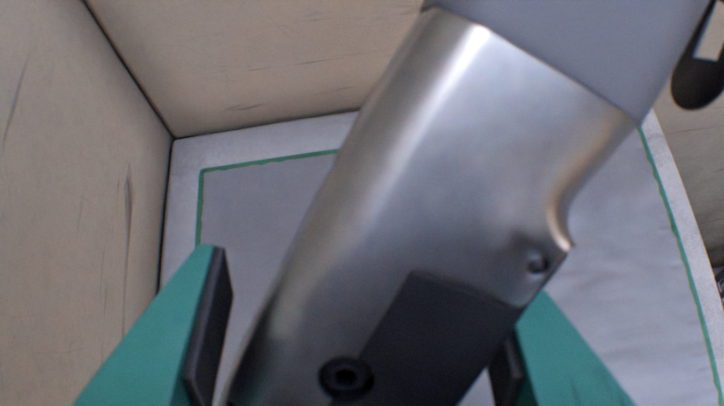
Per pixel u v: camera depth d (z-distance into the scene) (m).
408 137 0.081
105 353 0.343
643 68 0.077
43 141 0.304
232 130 0.499
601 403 0.080
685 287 0.382
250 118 0.494
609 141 0.082
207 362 0.096
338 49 0.430
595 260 0.401
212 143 0.494
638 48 0.076
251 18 0.393
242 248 0.441
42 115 0.305
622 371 0.361
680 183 0.422
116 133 0.402
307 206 0.451
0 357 0.239
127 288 0.389
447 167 0.082
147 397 0.080
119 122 0.408
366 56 0.440
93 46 0.374
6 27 0.270
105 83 0.390
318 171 0.465
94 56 0.375
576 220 0.418
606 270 0.397
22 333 0.261
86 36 0.364
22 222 0.276
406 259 0.086
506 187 0.083
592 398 0.081
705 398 0.342
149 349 0.088
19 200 0.275
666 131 0.564
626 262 0.397
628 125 0.082
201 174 0.478
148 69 0.426
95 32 0.378
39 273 0.286
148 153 0.456
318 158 0.471
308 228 0.092
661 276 0.388
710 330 0.364
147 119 0.461
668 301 0.379
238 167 0.477
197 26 0.394
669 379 0.353
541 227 0.085
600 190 0.427
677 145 0.590
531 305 0.098
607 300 0.386
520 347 0.091
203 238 0.449
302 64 0.441
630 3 0.074
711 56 0.458
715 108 0.531
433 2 0.083
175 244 0.450
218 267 0.107
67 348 0.301
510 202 0.084
